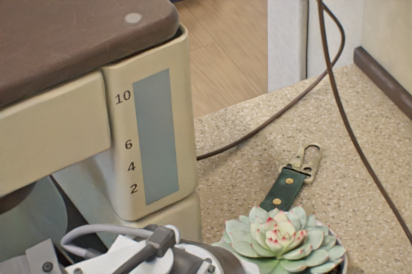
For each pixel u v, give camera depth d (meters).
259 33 2.671
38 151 0.749
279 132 1.102
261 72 2.555
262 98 1.144
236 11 2.745
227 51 2.622
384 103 1.128
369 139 1.088
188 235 0.894
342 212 1.014
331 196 1.030
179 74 0.782
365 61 1.151
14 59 0.721
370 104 1.128
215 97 2.494
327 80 1.161
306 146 1.079
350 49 1.208
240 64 2.581
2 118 0.715
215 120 1.121
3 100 0.707
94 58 0.729
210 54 2.616
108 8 0.761
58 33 0.741
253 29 2.684
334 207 1.019
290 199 1.020
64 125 0.749
